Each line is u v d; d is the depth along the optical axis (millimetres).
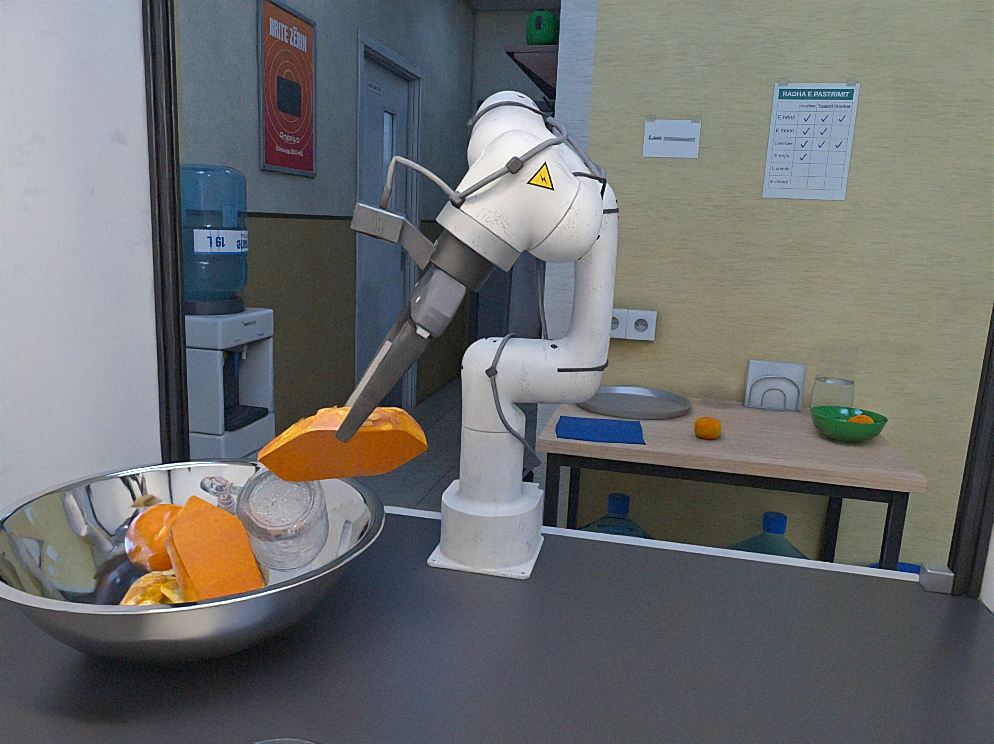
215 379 2174
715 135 2078
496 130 698
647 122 2111
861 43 1957
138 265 1067
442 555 965
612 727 656
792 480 1631
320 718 651
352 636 780
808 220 2063
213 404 2191
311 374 3496
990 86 1909
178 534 726
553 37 2385
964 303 2013
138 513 893
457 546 939
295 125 3134
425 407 5041
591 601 876
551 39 2380
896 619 865
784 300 2115
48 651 731
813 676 746
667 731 654
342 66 3528
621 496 2126
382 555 971
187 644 640
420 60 4553
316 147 3316
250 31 2764
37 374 913
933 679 750
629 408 2023
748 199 2088
